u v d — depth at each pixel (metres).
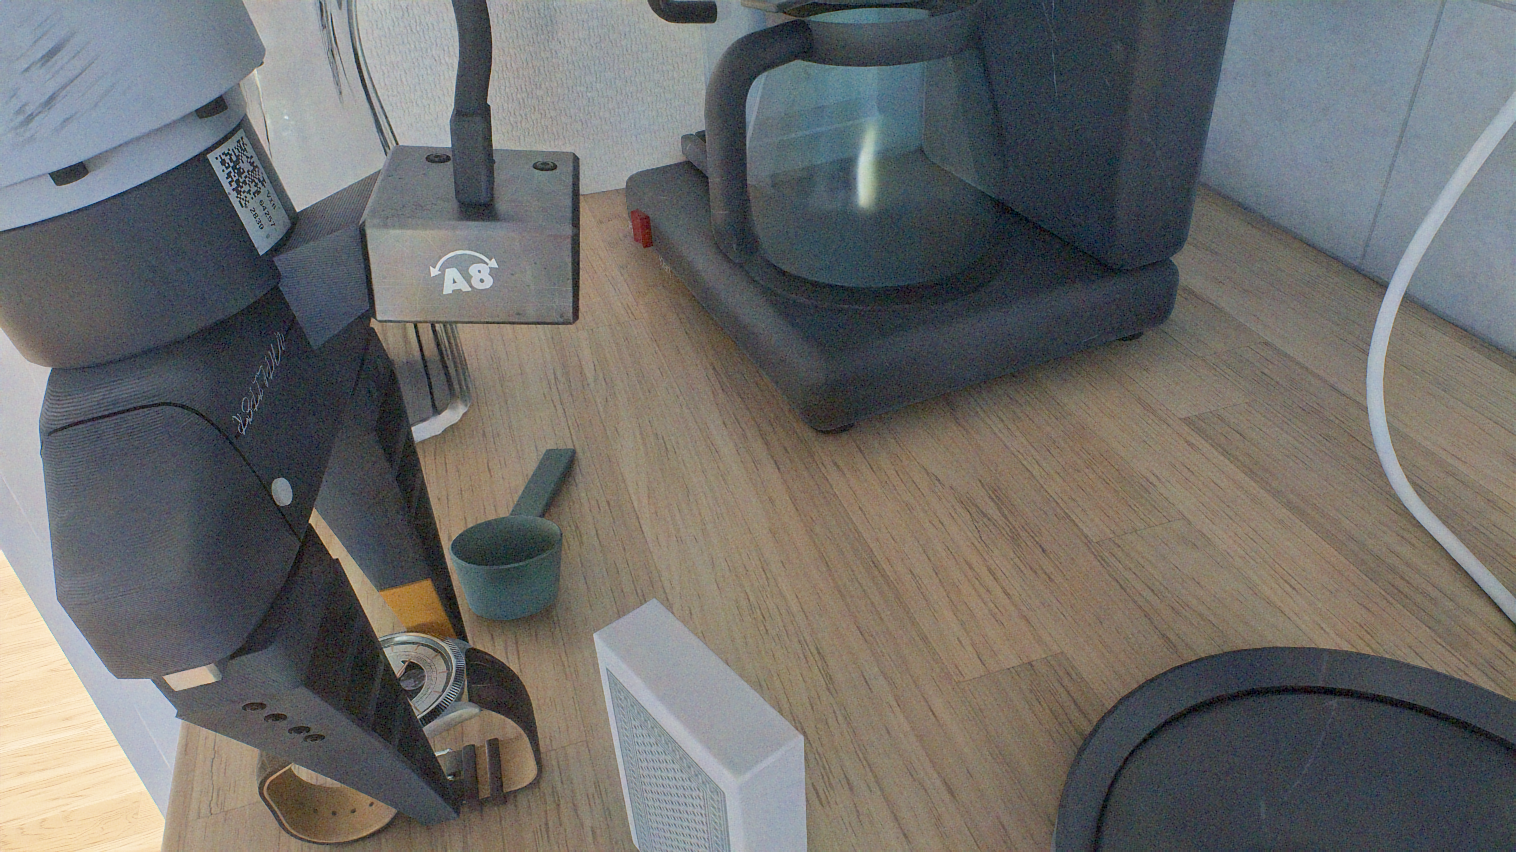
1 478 0.722
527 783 0.330
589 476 0.470
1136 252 0.495
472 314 0.215
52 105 0.168
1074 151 0.501
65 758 1.471
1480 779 0.305
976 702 0.356
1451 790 0.302
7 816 1.397
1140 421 0.485
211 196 0.199
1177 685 0.333
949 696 0.359
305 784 0.329
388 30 0.648
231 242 0.203
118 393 0.195
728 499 0.452
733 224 0.456
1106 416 0.489
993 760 0.337
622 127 0.726
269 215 0.212
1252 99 0.645
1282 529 0.420
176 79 0.181
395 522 0.300
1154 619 0.383
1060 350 0.508
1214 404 0.493
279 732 0.229
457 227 0.204
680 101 0.729
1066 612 0.388
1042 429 0.483
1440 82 0.524
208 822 0.331
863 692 0.362
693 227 0.579
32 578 0.769
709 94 0.429
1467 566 0.393
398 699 0.267
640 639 0.264
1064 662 0.369
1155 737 0.324
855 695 0.361
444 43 0.662
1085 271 0.510
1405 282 0.408
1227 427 0.478
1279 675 0.337
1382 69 0.554
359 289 0.216
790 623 0.390
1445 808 0.298
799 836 0.257
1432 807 0.298
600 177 0.741
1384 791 0.303
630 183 0.646
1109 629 0.380
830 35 0.441
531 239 0.207
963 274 0.509
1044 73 0.505
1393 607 0.383
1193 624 0.381
